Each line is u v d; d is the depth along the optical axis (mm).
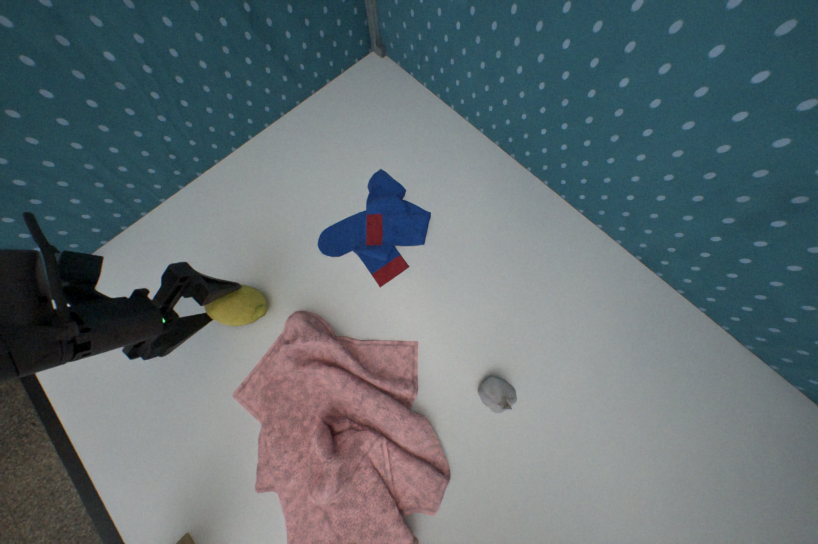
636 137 272
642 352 350
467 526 305
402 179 422
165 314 248
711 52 195
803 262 241
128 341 214
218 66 339
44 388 352
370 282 380
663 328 357
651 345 352
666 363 346
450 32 351
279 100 432
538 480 316
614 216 360
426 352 355
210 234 404
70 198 331
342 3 390
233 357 357
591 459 320
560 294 371
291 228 404
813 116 181
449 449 325
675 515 305
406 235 393
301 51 399
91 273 215
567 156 350
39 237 167
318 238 399
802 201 214
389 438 321
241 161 435
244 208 414
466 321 364
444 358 352
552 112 322
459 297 372
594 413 333
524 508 309
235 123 409
